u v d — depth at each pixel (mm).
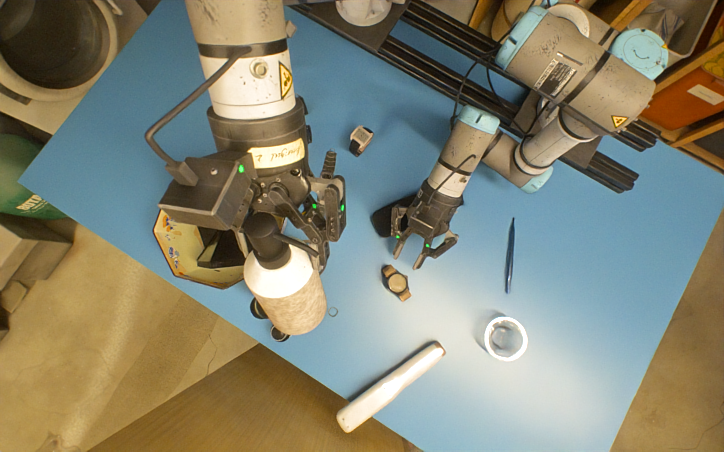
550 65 400
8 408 1528
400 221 669
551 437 688
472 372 706
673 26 1441
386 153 777
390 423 691
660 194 764
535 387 702
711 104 1401
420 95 798
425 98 797
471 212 757
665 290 732
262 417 563
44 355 1563
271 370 757
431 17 784
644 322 722
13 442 1507
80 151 775
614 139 783
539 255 743
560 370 707
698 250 745
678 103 1476
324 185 300
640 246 746
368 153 776
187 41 817
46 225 1653
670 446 1512
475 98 754
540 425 691
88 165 770
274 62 240
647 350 714
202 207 214
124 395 1537
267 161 267
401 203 737
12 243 1359
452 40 801
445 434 688
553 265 740
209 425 470
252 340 1575
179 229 690
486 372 706
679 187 766
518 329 689
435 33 804
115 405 1531
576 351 713
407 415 693
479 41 782
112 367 1556
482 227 752
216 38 221
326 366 707
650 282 735
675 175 771
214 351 1567
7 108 1144
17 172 1271
